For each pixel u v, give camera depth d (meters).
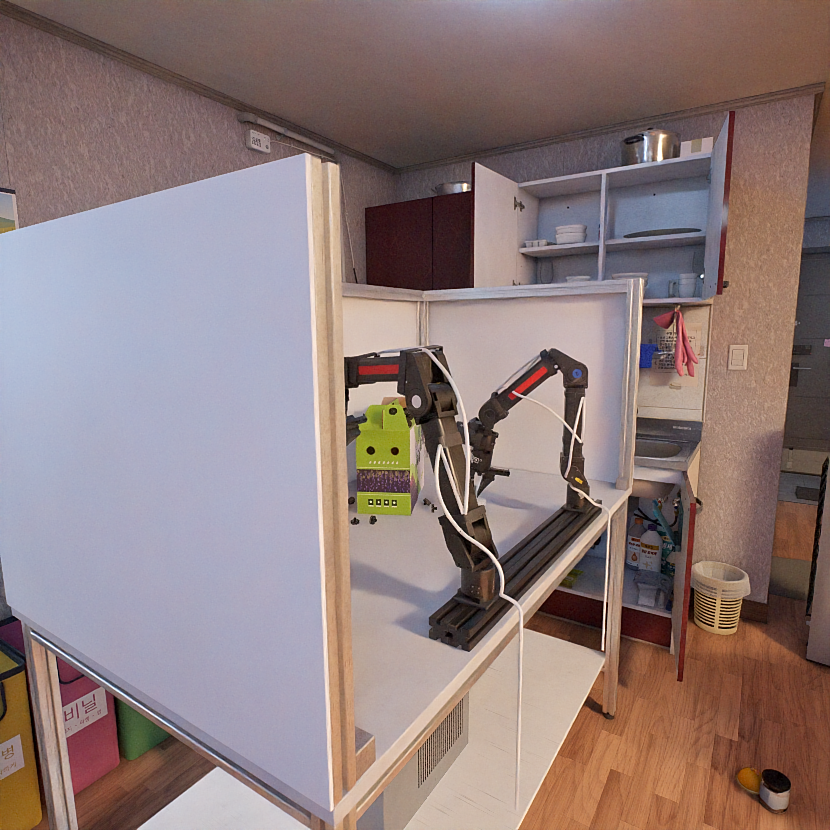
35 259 0.802
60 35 1.743
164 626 0.735
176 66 2.018
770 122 2.312
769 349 2.425
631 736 1.866
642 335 2.706
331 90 2.237
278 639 0.602
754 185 2.373
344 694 0.600
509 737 1.558
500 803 1.338
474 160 3.063
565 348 1.909
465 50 1.926
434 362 1.041
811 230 4.873
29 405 0.880
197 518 0.658
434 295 2.137
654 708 2.004
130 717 1.754
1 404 0.943
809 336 5.041
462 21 1.744
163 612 0.732
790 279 2.349
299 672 0.590
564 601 2.617
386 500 1.559
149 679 0.779
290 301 0.523
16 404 0.907
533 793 1.367
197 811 1.321
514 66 2.045
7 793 1.463
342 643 0.591
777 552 3.395
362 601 1.063
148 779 1.700
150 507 0.714
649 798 1.616
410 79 2.145
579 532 1.383
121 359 0.706
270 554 0.590
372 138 2.799
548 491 1.781
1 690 1.427
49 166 1.758
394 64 2.023
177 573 0.699
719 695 2.070
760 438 2.489
